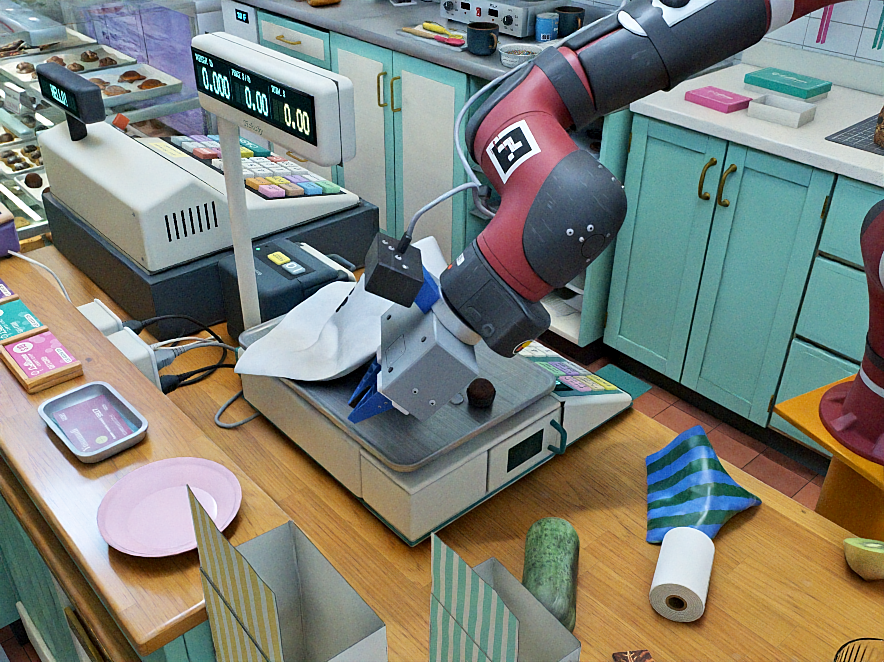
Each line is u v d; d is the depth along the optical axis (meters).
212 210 1.220
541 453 0.999
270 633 0.547
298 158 3.533
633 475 1.014
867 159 1.939
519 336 0.773
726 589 0.871
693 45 0.817
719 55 0.837
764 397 2.346
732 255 2.271
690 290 2.407
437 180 2.950
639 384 1.136
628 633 0.825
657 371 2.703
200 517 0.589
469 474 0.915
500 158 0.788
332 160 0.795
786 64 2.508
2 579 1.761
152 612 0.678
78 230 1.352
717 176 2.212
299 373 0.970
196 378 1.164
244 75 0.837
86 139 1.329
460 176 2.855
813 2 0.834
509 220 0.760
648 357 2.618
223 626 0.639
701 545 0.855
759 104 2.155
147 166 1.223
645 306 2.563
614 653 0.777
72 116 1.311
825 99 2.311
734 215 2.223
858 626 0.834
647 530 0.935
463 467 0.901
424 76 2.814
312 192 1.351
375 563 0.897
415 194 3.074
